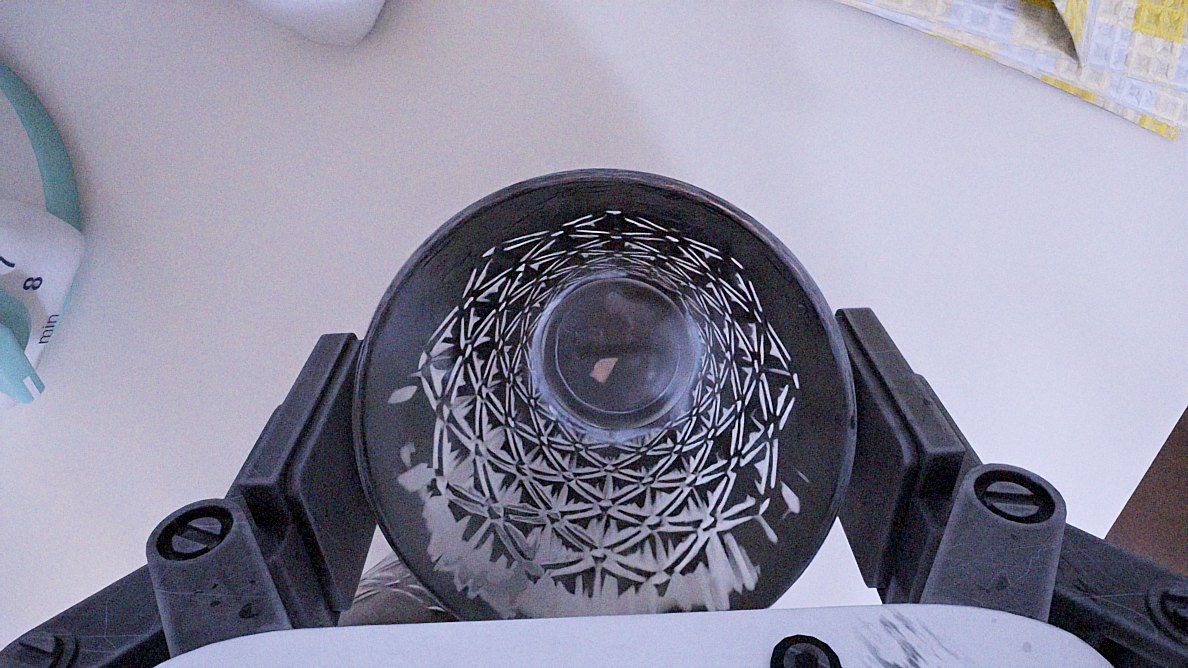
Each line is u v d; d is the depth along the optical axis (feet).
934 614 0.219
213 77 0.763
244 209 0.774
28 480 0.822
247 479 0.307
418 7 0.742
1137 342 0.726
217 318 0.788
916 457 0.309
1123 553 0.281
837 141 0.727
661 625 0.221
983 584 0.252
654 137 0.739
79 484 0.818
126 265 0.789
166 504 0.813
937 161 0.723
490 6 0.737
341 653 0.217
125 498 0.815
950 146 0.720
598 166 0.745
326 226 0.770
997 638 0.210
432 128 0.753
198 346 0.792
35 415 0.813
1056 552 0.262
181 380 0.797
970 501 0.286
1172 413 0.730
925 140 0.721
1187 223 0.712
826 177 0.731
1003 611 0.242
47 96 0.777
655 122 0.737
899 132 0.722
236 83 0.762
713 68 0.728
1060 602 0.270
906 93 0.718
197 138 0.770
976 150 0.719
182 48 0.762
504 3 0.736
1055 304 0.728
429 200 0.760
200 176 0.774
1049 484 0.291
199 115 0.767
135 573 0.299
